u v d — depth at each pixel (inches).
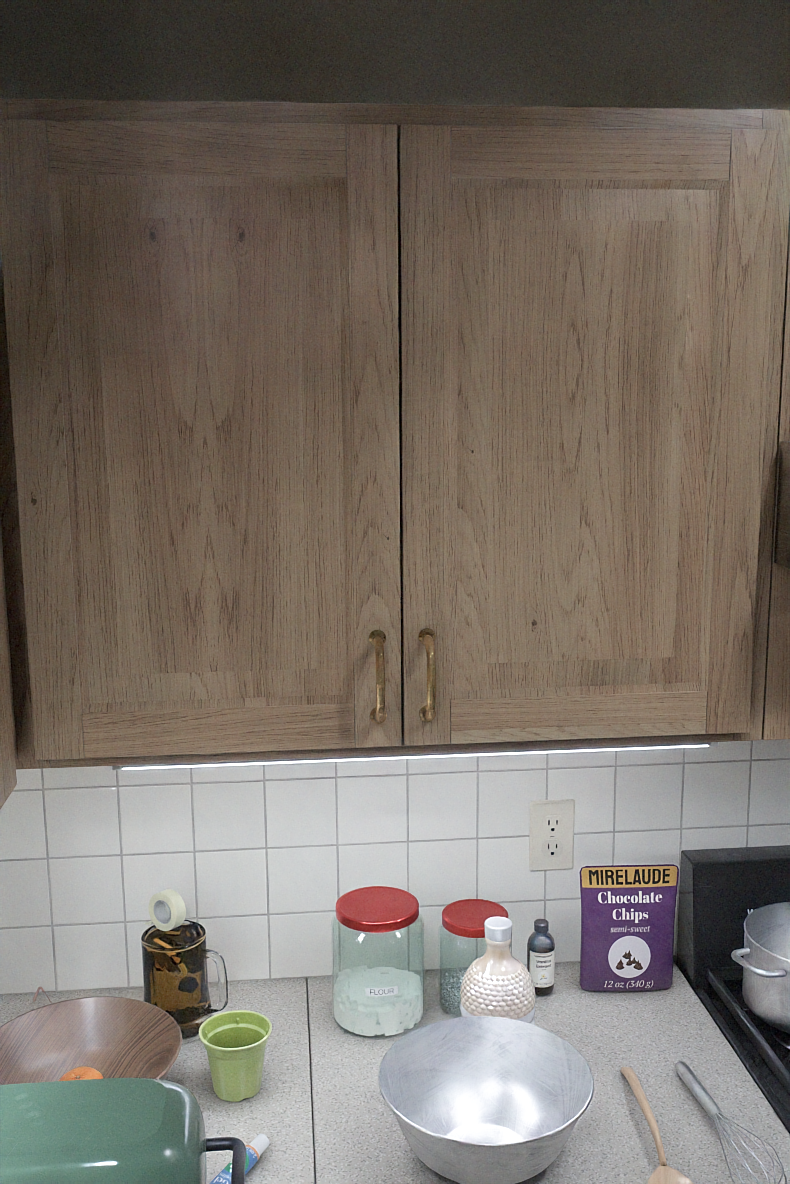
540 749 58.49
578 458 54.33
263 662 54.62
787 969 62.31
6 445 52.38
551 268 52.62
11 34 60.41
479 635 55.49
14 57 60.62
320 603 54.43
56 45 60.71
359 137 50.73
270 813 69.21
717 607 56.30
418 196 51.43
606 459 54.47
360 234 51.48
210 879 69.59
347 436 53.14
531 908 72.01
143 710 54.45
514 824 70.88
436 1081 57.65
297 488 53.29
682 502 55.25
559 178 51.90
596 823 71.40
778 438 55.96
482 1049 58.53
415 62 62.62
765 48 64.29
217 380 52.06
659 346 53.75
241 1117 57.95
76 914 69.16
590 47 63.37
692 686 57.07
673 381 54.11
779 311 54.76
